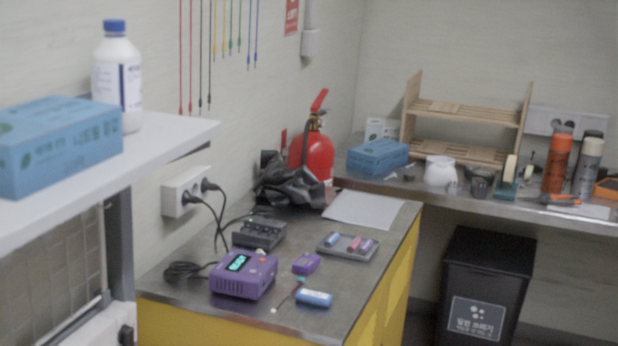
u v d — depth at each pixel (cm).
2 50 103.1
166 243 164.2
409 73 286.4
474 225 298.9
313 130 218.1
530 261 253.3
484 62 273.4
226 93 178.2
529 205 229.1
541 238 289.5
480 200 231.8
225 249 167.2
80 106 96.6
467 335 261.6
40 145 84.2
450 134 288.8
